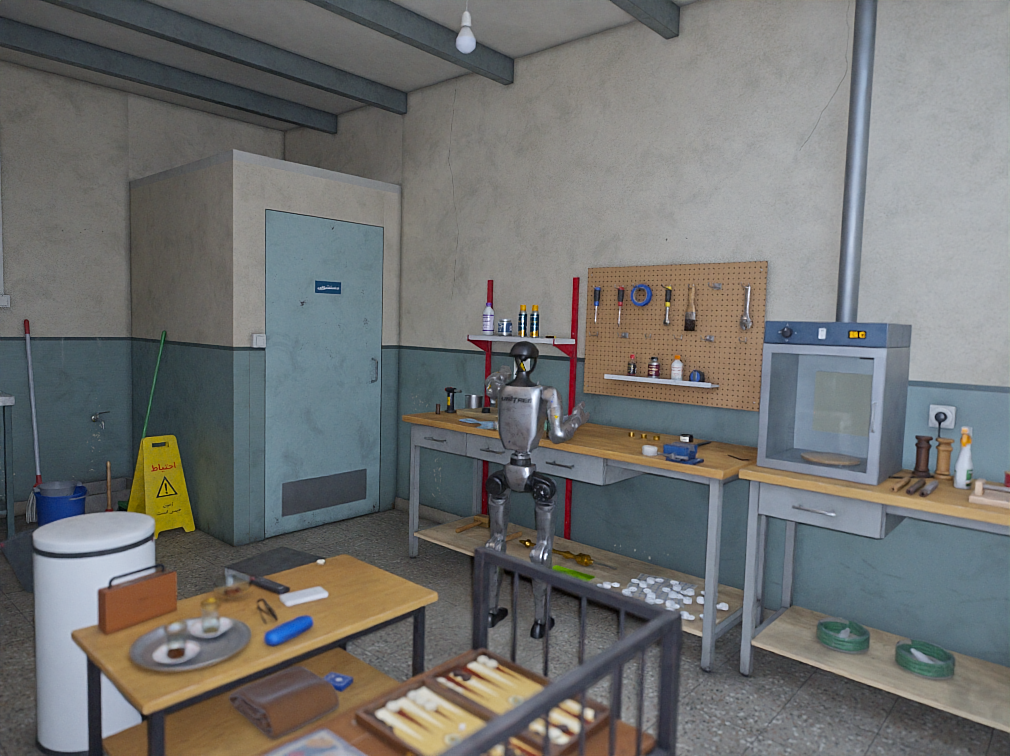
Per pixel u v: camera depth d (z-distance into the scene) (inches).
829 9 114.59
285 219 164.67
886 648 104.80
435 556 157.98
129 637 75.34
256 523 164.42
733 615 116.02
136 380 197.13
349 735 60.69
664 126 135.75
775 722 95.03
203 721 82.37
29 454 181.72
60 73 179.55
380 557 156.29
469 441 140.89
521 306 156.41
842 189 114.23
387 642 115.31
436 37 142.76
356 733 61.01
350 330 181.09
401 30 135.81
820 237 116.84
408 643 115.17
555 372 156.32
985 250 101.38
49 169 180.63
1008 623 101.12
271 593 88.37
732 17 125.74
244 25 146.55
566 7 134.00
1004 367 100.35
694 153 131.69
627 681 104.87
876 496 92.15
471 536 153.65
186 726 81.27
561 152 152.96
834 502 96.54
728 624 112.66
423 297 185.86
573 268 151.88
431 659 109.96
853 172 106.23
